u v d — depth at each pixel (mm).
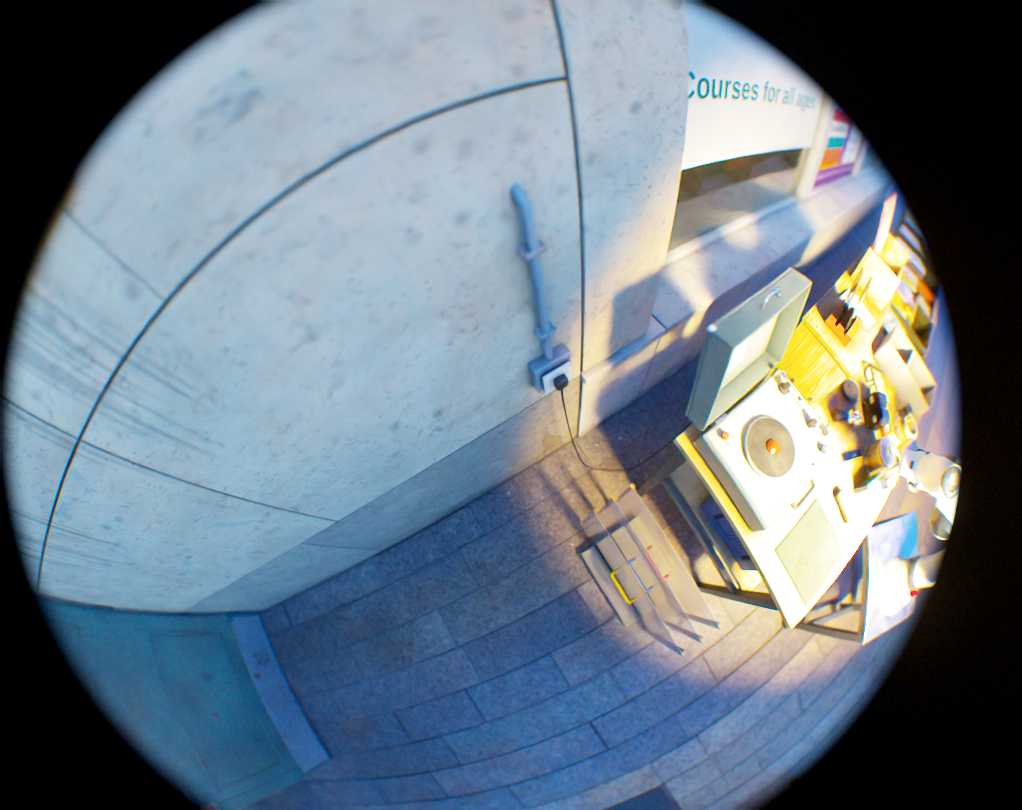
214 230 256
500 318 648
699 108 545
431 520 1559
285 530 920
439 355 652
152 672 679
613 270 679
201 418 446
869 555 531
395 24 155
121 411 323
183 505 568
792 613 507
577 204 482
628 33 205
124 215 162
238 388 452
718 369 514
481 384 813
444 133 301
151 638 800
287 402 539
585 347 913
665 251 700
